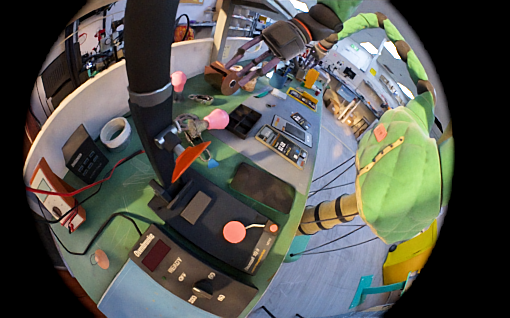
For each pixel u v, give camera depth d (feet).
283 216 0.880
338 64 5.684
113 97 0.778
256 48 2.483
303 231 1.885
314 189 4.133
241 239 0.680
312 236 3.184
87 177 0.525
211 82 1.379
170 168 0.489
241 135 1.143
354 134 7.818
